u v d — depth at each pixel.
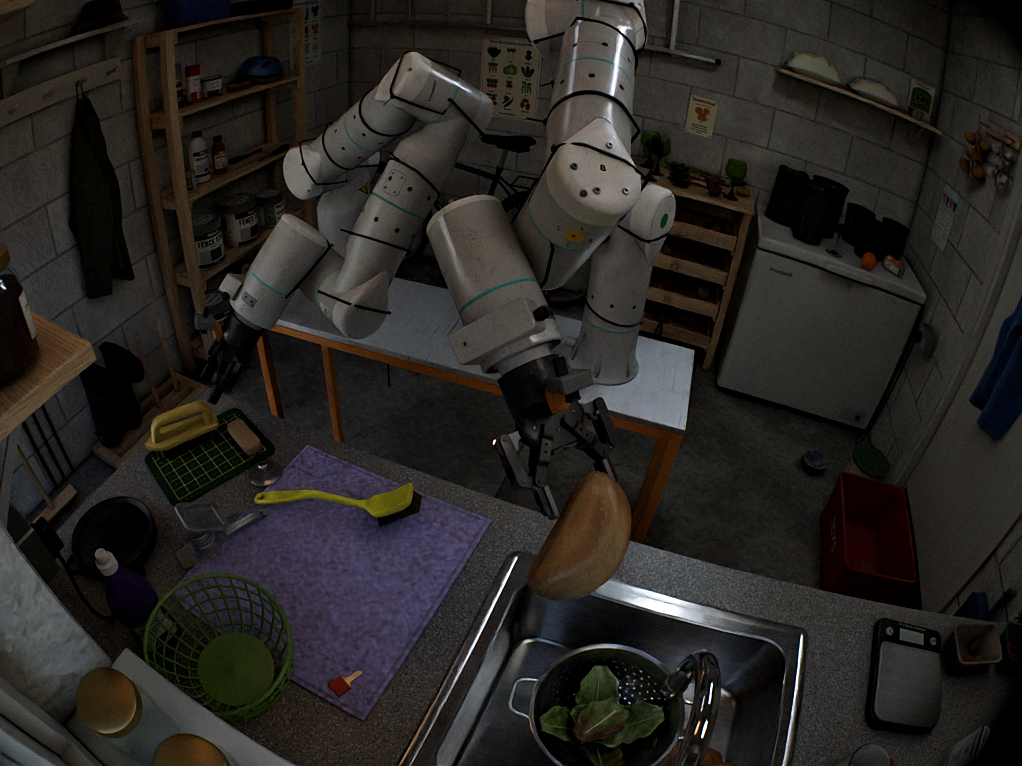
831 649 0.737
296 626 0.773
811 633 0.769
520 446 2.424
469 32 2.843
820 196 2.119
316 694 0.687
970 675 0.620
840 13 1.990
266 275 0.957
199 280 2.320
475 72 2.970
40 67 1.370
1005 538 1.061
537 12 0.758
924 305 2.112
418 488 1.021
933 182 2.086
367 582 0.851
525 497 2.202
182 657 0.699
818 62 2.054
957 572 1.273
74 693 0.400
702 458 2.399
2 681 0.286
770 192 2.694
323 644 0.754
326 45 2.929
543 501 0.617
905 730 0.568
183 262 2.469
